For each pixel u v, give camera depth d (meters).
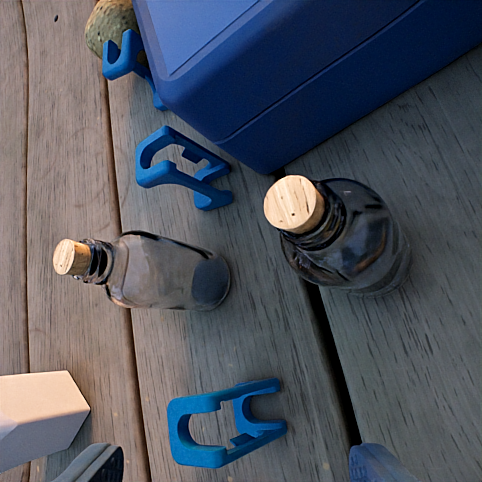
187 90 0.144
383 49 0.150
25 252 0.375
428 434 0.153
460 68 0.172
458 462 0.146
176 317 0.241
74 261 0.145
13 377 0.254
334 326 0.184
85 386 0.280
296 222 0.094
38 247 0.354
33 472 0.296
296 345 0.193
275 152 0.196
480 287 0.152
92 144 0.334
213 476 0.205
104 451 0.110
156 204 0.272
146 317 0.256
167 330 0.244
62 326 0.309
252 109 0.161
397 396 0.162
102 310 0.284
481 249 0.154
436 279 0.162
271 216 0.098
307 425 0.182
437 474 0.149
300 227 0.095
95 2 0.388
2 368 0.354
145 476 0.236
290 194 0.096
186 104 0.149
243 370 0.207
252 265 0.216
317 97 0.166
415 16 0.139
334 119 0.185
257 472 0.191
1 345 0.363
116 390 0.260
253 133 0.176
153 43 0.157
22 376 0.259
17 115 0.443
